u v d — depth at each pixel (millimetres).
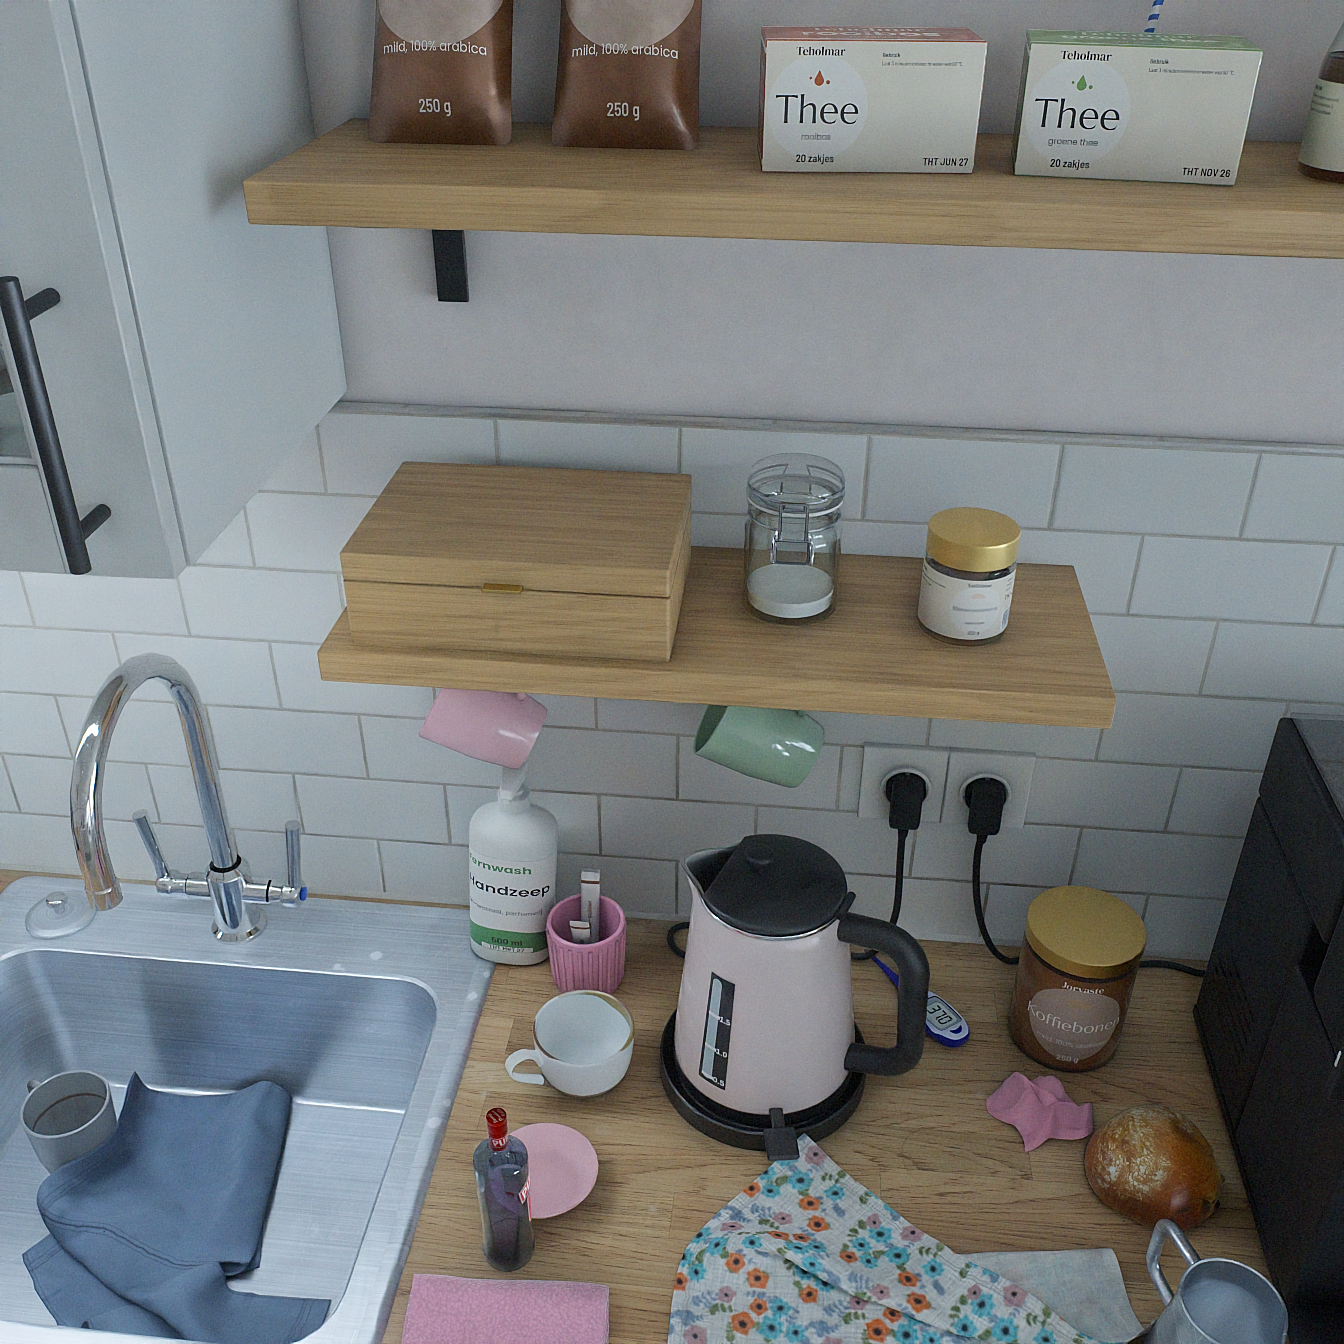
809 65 786
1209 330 990
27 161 681
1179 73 768
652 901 1332
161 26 744
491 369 1065
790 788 1240
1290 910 1002
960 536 946
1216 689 1138
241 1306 1160
